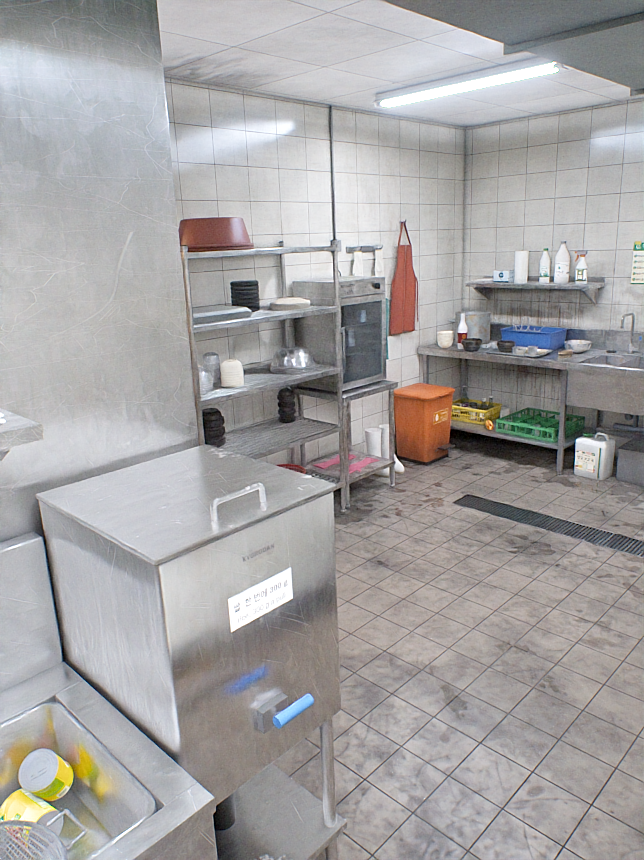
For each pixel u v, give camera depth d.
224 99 3.790
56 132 1.351
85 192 1.414
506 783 2.172
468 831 2.003
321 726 1.543
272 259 4.238
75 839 1.147
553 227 5.184
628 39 2.195
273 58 3.221
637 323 4.903
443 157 5.364
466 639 2.953
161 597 1.117
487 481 4.826
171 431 1.670
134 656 1.237
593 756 2.269
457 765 2.254
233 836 1.603
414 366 5.537
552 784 2.161
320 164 4.405
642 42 2.237
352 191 4.666
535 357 4.855
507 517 4.207
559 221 5.141
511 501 4.450
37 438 1.156
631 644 2.871
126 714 1.327
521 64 3.463
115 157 1.450
